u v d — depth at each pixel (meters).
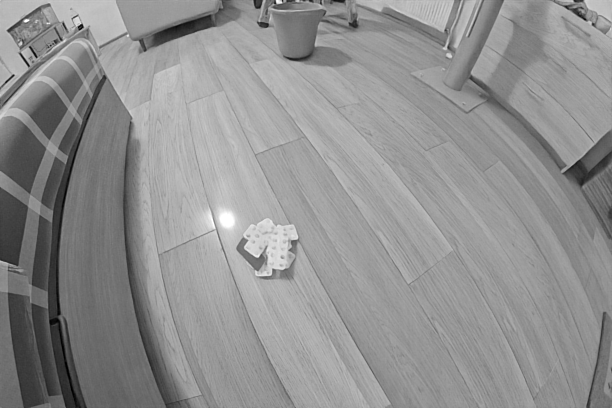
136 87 0.985
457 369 0.382
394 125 0.786
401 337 0.434
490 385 0.344
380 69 1.034
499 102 1.002
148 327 0.420
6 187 0.134
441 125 0.811
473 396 0.338
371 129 0.767
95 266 0.338
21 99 0.169
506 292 0.470
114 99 0.635
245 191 0.621
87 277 0.300
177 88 0.929
